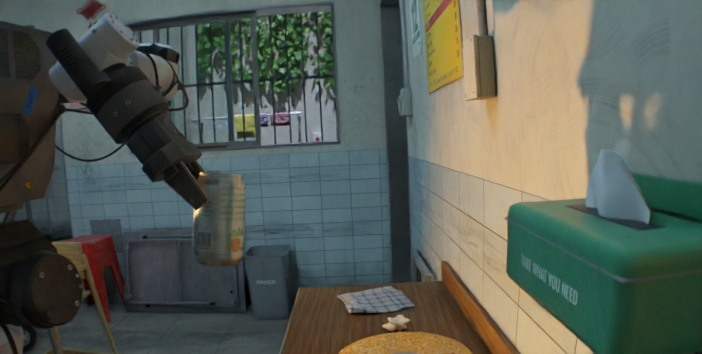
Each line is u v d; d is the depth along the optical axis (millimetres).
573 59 476
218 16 2889
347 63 2889
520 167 671
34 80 590
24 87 571
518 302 692
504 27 686
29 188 612
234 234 541
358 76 2900
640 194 296
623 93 384
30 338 2199
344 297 1133
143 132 506
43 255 566
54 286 568
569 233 300
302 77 3079
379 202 2997
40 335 2427
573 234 294
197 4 2829
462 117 1003
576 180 493
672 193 315
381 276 3057
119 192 2973
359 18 2854
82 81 470
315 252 3033
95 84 473
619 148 399
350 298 1121
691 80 287
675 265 227
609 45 398
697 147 288
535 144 608
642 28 340
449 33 1039
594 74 434
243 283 2936
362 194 2990
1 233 574
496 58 742
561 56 505
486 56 748
